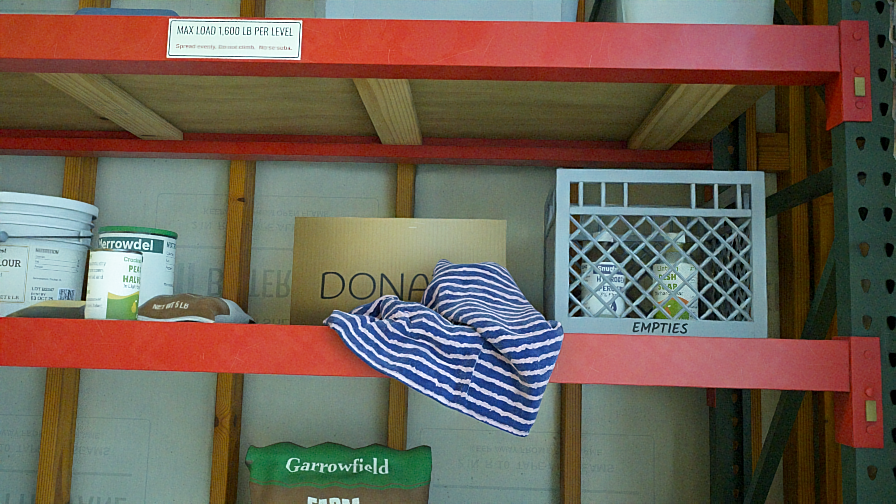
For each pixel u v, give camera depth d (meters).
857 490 1.023
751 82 1.145
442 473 1.811
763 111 1.888
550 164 1.715
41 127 1.718
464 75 1.150
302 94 1.427
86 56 1.128
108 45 1.129
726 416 1.660
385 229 1.348
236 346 1.071
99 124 1.679
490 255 1.331
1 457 1.848
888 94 1.084
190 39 1.125
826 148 1.699
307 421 1.835
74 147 1.711
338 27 1.121
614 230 1.866
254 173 1.897
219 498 1.734
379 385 1.840
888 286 1.093
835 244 1.101
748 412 1.620
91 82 1.325
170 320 1.291
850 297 1.054
